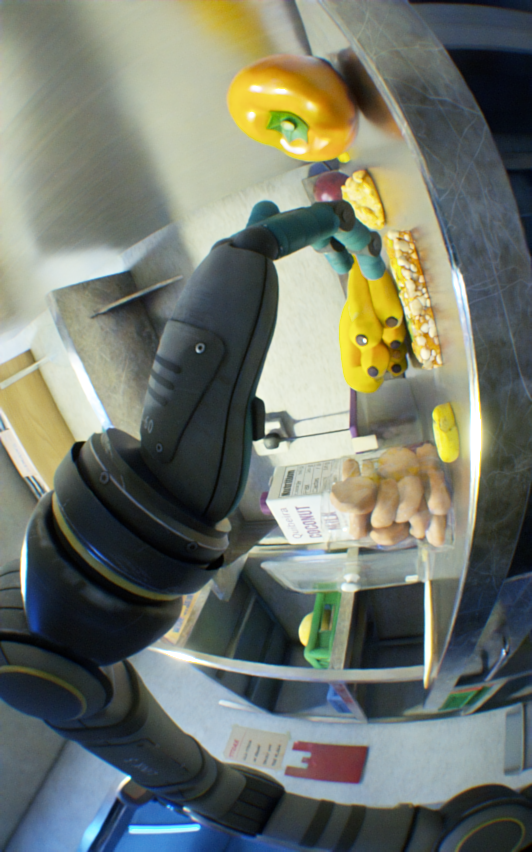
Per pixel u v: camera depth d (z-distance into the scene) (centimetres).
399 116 7.4
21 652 6.6
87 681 7.6
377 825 8.7
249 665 65.3
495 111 21.9
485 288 9.6
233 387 9.1
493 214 8.1
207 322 8.9
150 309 76.4
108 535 7.3
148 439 9.7
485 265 9.2
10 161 14.3
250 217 12.8
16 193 19.3
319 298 64.5
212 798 11.7
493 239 8.6
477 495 14.0
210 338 8.7
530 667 29.7
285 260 62.5
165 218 54.3
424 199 9.6
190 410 8.8
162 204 45.3
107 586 7.9
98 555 7.5
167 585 8.0
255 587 121.0
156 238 66.7
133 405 67.4
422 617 109.2
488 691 50.5
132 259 70.8
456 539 19.6
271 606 129.6
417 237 13.6
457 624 20.0
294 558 106.9
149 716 10.7
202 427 8.9
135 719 9.5
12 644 6.5
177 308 10.0
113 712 9.0
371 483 25.0
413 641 115.7
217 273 9.0
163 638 105.6
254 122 12.6
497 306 9.8
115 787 67.2
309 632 75.2
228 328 8.8
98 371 59.4
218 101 19.5
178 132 23.4
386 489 23.6
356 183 20.3
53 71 7.9
